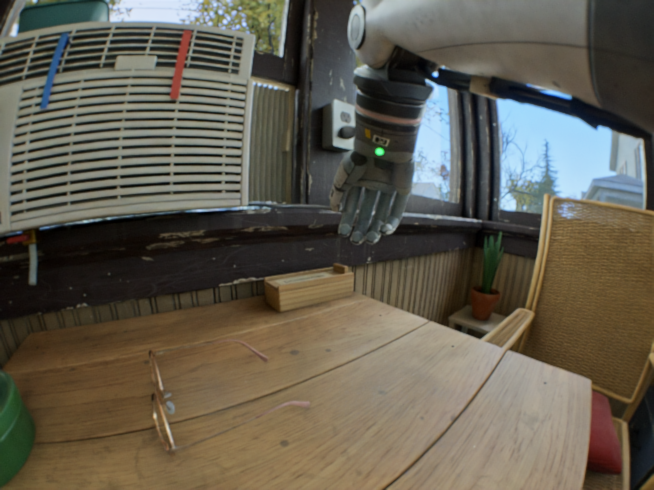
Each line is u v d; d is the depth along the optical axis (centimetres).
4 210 12.0
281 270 52.5
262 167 52.5
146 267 35.7
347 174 24.7
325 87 50.8
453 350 30.9
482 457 13.9
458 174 109.1
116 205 23.0
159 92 22.3
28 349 18.4
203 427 17.4
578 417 13.9
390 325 39.3
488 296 96.2
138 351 26.7
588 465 22.1
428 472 13.6
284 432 18.2
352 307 46.8
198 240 39.0
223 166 30.5
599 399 34.7
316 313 43.9
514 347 74.4
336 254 60.8
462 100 101.1
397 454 15.8
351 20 12.6
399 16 8.2
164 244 35.6
